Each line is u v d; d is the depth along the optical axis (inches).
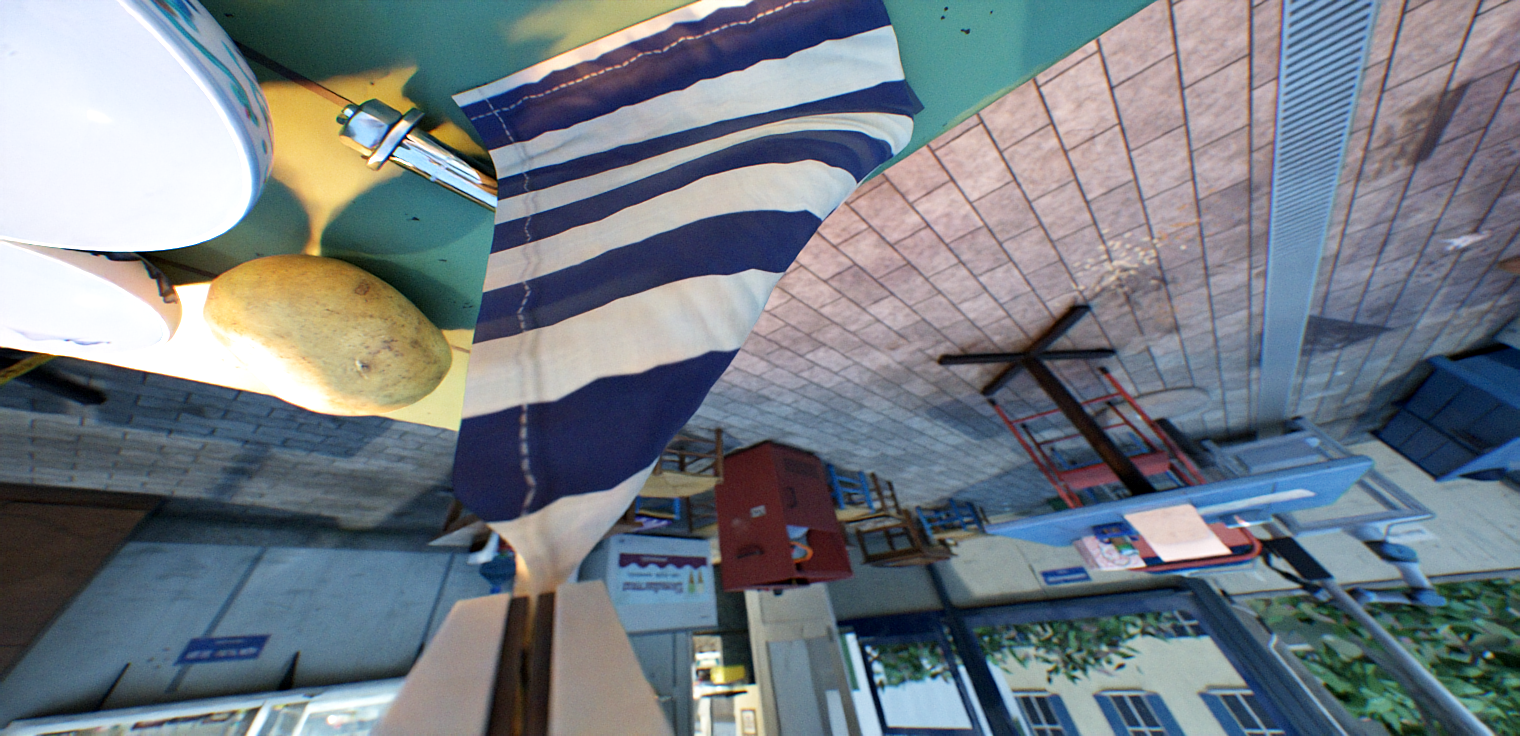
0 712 70.12
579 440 2.57
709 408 71.71
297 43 5.32
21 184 5.10
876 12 5.38
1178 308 58.23
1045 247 46.08
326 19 5.15
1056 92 32.18
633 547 139.89
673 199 4.15
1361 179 41.82
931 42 5.90
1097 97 32.77
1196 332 64.10
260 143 4.49
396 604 109.86
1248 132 36.41
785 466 82.74
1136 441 95.64
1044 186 39.34
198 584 91.05
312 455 74.03
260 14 5.06
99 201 5.34
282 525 104.74
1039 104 32.85
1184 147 37.12
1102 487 148.47
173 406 57.67
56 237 5.01
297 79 5.63
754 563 71.98
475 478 2.36
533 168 5.81
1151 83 32.22
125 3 3.29
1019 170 37.67
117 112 5.35
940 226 42.34
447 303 9.39
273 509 95.63
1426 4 29.26
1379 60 32.21
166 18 3.54
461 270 8.63
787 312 51.77
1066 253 47.16
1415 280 57.37
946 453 102.48
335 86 5.75
